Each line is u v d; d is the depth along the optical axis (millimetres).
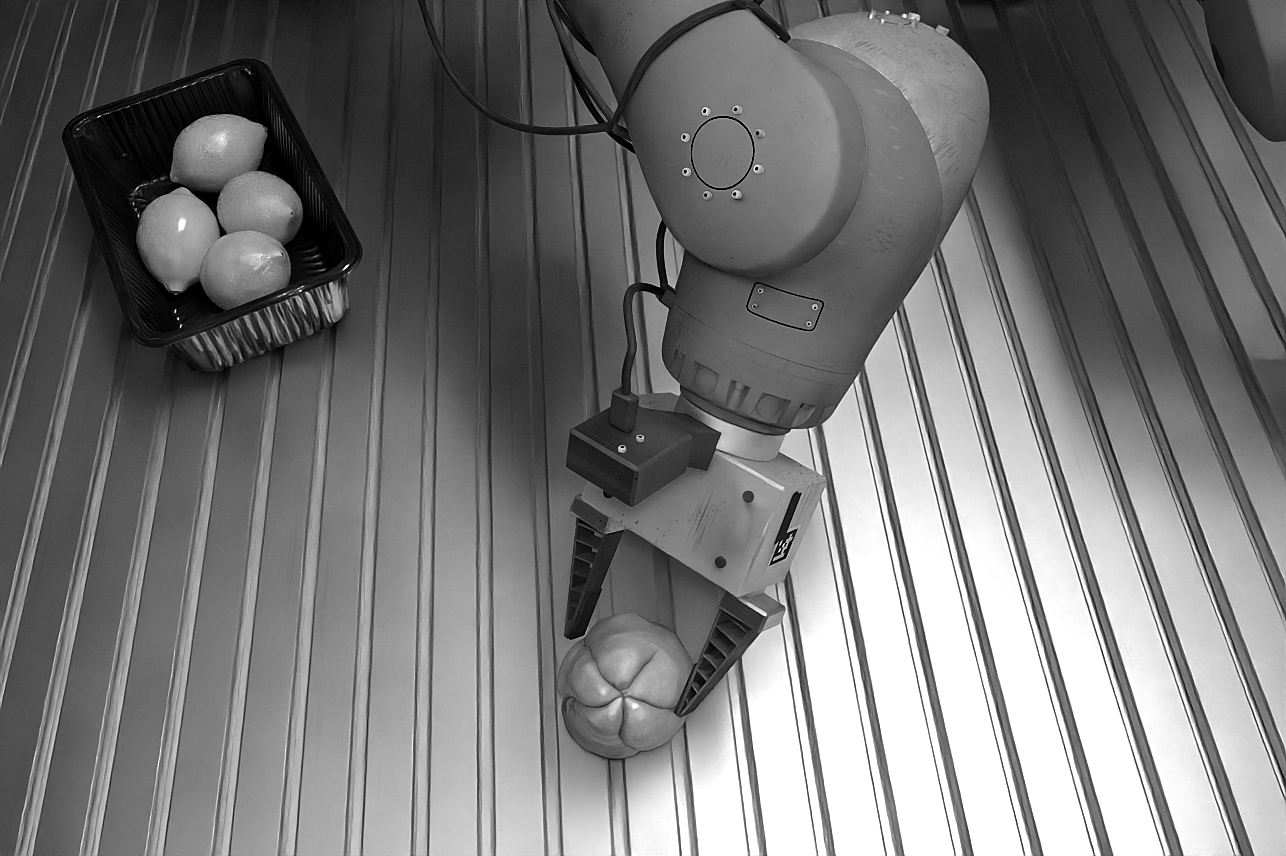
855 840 696
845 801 709
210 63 1096
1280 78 639
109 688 768
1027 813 706
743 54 538
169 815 721
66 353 919
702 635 770
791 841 698
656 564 812
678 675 670
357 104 1057
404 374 894
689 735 734
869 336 608
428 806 719
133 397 893
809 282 572
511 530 818
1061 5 1089
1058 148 992
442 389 885
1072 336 888
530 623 780
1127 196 960
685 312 613
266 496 855
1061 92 1028
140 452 866
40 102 1078
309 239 971
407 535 819
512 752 733
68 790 732
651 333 905
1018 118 1013
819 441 860
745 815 719
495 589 794
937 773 716
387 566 807
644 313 916
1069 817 698
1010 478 823
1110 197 960
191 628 801
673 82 553
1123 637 757
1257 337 879
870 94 547
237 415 880
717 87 540
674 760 739
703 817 707
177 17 1134
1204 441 833
